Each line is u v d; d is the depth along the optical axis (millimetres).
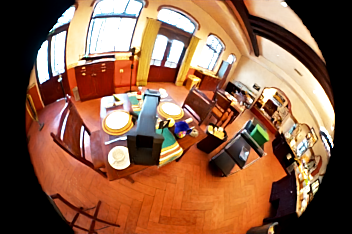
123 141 537
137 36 1572
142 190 819
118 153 447
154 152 205
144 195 776
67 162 456
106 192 581
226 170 1229
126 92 2196
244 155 1130
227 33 2813
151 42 1862
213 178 1215
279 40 800
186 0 1093
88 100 1480
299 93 1734
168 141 673
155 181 973
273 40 1076
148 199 752
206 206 820
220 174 1298
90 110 1332
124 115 687
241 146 1280
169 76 3517
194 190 1004
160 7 1097
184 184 1049
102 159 567
